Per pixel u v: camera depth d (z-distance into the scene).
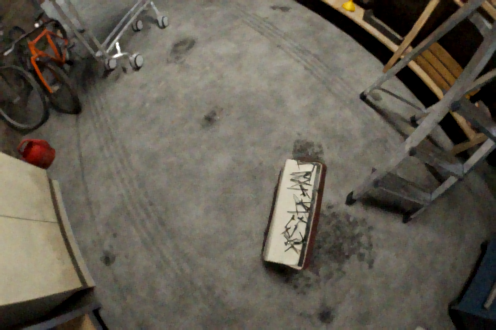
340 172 0.992
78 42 1.417
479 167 1.016
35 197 0.635
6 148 0.811
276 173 0.987
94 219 0.885
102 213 0.899
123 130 1.056
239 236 0.891
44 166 0.933
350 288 0.808
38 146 0.837
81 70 1.254
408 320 0.720
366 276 0.824
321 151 1.026
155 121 1.073
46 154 0.912
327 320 0.758
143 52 1.272
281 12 1.426
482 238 0.839
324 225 0.909
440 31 0.420
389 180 0.747
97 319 0.696
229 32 1.320
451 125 1.122
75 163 0.985
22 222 0.480
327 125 1.075
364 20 1.115
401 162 1.015
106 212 0.902
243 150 1.021
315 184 0.971
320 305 0.786
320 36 1.328
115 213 0.903
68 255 0.672
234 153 1.016
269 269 0.845
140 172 0.977
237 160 1.005
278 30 1.334
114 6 1.618
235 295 0.803
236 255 0.864
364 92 1.086
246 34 1.311
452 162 0.553
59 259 0.598
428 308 0.730
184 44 1.282
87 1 1.840
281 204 0.643
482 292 0.517
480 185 0.968
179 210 0.922
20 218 0.479
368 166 1.004
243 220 0.915
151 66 1.216
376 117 1.104
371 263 0.845
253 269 0.844
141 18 1.451
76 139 1.039
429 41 0.489
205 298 0.793
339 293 0.802
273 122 1.074
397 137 1.066
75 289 0.590
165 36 1.325
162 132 1.050
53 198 0.829
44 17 1.256
